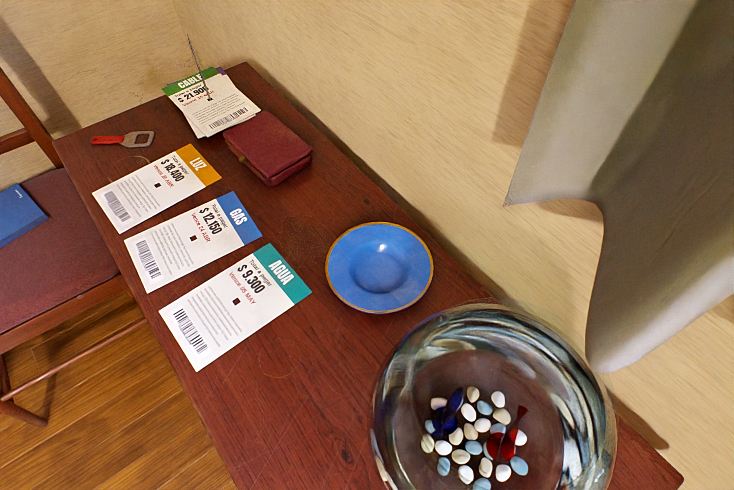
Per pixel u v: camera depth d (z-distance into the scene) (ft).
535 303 1.932
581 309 1.712
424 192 2.204
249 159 2.319
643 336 0.737
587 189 1.099
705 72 0.772
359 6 1.862
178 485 3.864
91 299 3.413
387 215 2.234
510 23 1.319
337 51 2.186
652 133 0.908
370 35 1.903
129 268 2.073
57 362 4.494
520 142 1.527
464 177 1.881
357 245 2.063
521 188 1.074
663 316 0.681
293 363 1.810
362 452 1.621
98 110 4.262
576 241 1.553
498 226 1.865
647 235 0.803
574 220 1.511
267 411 1.705
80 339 4.630
